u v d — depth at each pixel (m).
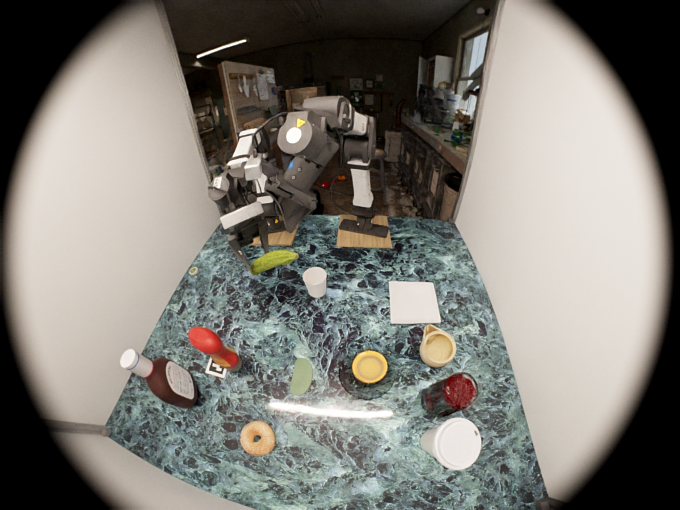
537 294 0.367
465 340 0.504
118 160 0.378
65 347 0.254
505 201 0.502
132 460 0.244
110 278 0.392
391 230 0.874
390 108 4.225
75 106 0.235
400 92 3.883
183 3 1.082
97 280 0.351
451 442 0.234
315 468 0.307
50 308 0.234
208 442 0.328
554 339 0.294
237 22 1.770
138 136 0.424
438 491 0.247
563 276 0.290
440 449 0.229
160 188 0.567
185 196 0.711
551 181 0.310
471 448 0.219
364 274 0.709
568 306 0.270
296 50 3.326
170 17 1.217
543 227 0.351
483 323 0.533
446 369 0.454
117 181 0.390
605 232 0.198
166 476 0.245
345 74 3.723
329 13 1.900
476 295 0.610
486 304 0.579
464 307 0.583
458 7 1.433
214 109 4.359
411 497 0.248
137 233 0.489
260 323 0.587
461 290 0.632
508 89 0.377
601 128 0.178
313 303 0.635
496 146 0.502
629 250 0.160
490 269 0.601
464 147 1.219
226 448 0.324
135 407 0.353
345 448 0.339
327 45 3.224
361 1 1.574
